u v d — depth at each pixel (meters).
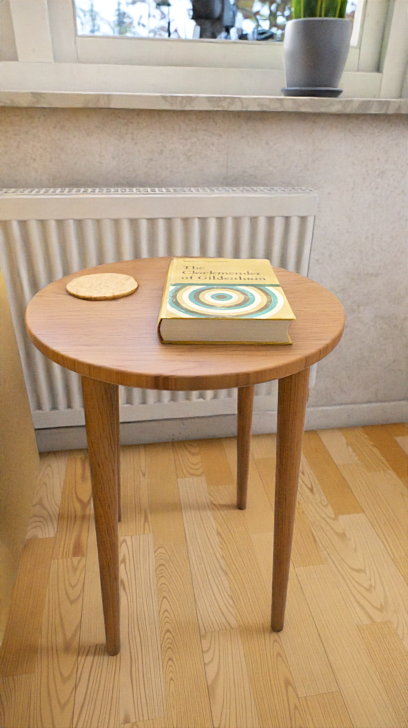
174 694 0.704
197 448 1.214
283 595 0.747
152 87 0.984
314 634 0.788
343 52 0.878
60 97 0.807
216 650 0.762
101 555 0.648
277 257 0.956
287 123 0.919
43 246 0.879
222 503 1.046
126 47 0.969
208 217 0.895
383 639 0.782
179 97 0.835
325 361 1.203
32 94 0.799
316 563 0.911
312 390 1.241
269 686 0.715
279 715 0.681
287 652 0.761
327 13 0.875
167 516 1.010
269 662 0.747
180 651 0.759
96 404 0.534
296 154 0.949
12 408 0.696
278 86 1.019
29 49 0.922
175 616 0.811
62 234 0.874
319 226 1.029
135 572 0.887
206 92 1.004
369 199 1.017
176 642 0.772
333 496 1.071
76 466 1.145
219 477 1.119
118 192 0.855
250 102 0.856
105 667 0.736
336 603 0.838
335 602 0.840
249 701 0.697
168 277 0.615
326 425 1.291
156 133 0.892
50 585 0.860
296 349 0.506
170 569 0.894
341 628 0.798
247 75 1.000
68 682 0.716
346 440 1.254
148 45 0.973
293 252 0.956
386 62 1.029
